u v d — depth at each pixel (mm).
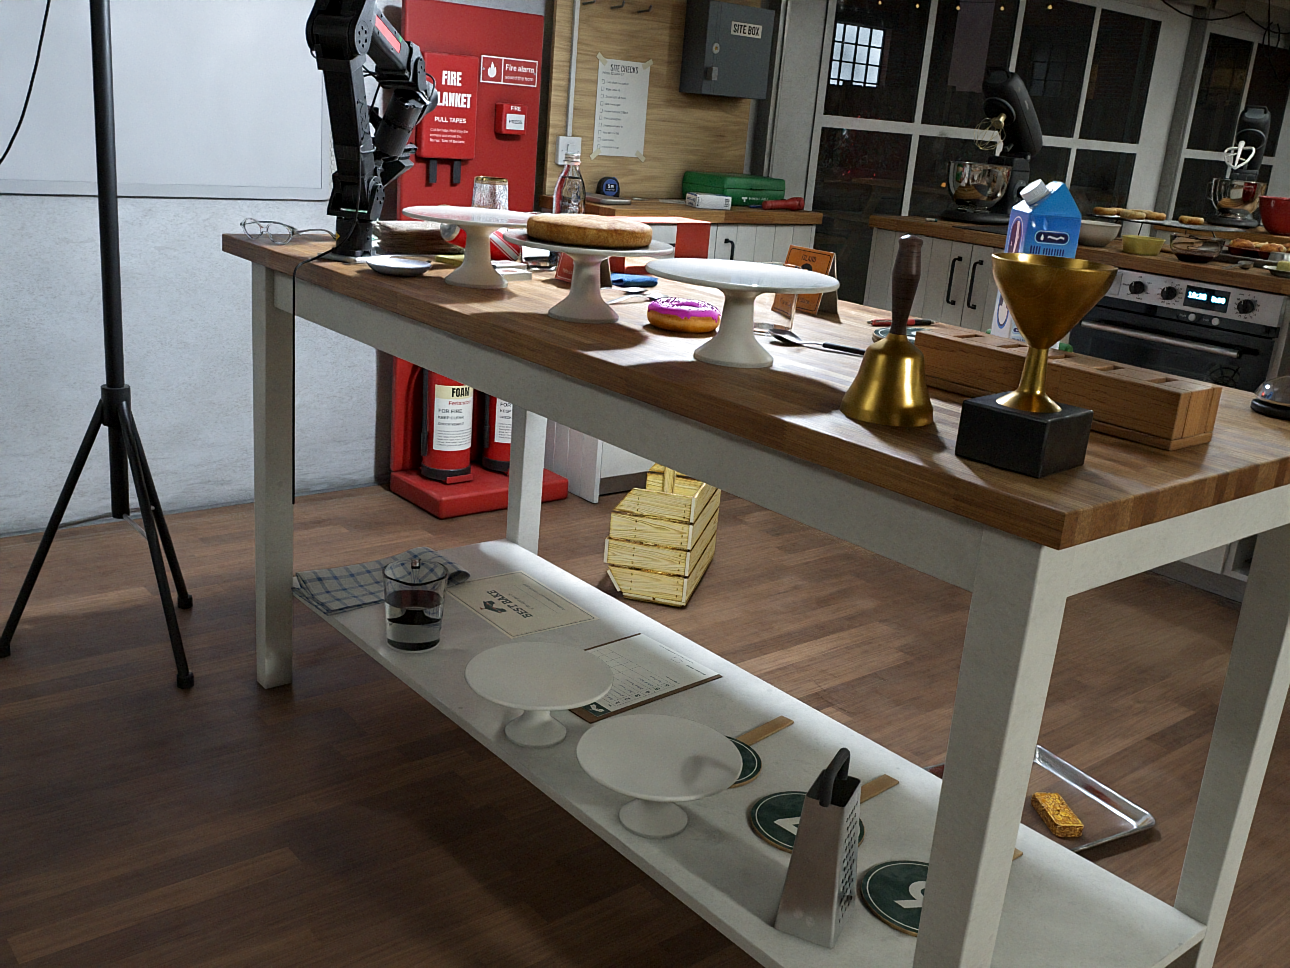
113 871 1929
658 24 4003
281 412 2390
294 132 3431
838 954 1546
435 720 2477
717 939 1894
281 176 3442
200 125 3265
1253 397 1599
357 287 1932
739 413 1309
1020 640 1122
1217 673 3033
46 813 2062
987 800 1172
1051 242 1482
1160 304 3535
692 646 2400
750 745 2036
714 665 2325
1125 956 1591
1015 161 4363
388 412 3878
